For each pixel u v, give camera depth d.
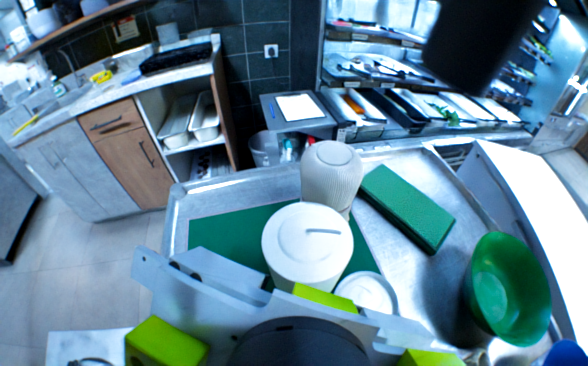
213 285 0.079
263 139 1.550
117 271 0.969
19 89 1.202
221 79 1.008
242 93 1.392
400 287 0.242
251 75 1.309
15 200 0.883
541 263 0.355
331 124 0.787
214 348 0.068
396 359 0.067
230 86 1.322
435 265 0.261
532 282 0.186
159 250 1.101
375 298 0.207
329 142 0.231
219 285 0.079
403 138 1.077
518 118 1.526
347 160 0.209
